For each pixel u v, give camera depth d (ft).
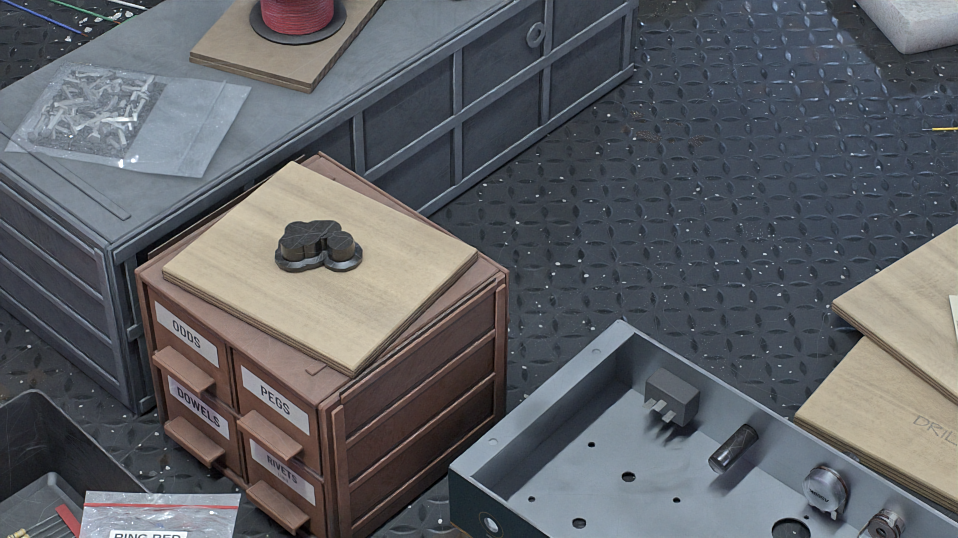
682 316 3.725
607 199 3.991
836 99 4.259
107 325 3.387
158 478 3.400
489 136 3.972
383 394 3.100
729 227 3.926
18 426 3.251
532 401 3.318
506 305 3.277
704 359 3.635
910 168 4.076
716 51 4.394
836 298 3.670
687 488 3.370
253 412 3.173
